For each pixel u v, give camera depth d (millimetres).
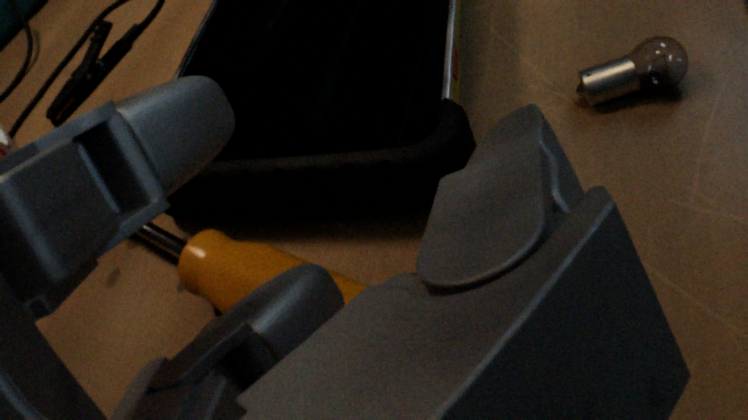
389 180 201
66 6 405
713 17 272
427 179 198
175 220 234
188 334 190
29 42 353
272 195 206
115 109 112
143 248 224
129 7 382
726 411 143
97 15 383
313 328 131
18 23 388
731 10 273
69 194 88
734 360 154
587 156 227
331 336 50
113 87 315
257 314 124
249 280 174
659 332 54
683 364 56
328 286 143
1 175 78
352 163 196
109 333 192
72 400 54
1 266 75
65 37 370
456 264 55
